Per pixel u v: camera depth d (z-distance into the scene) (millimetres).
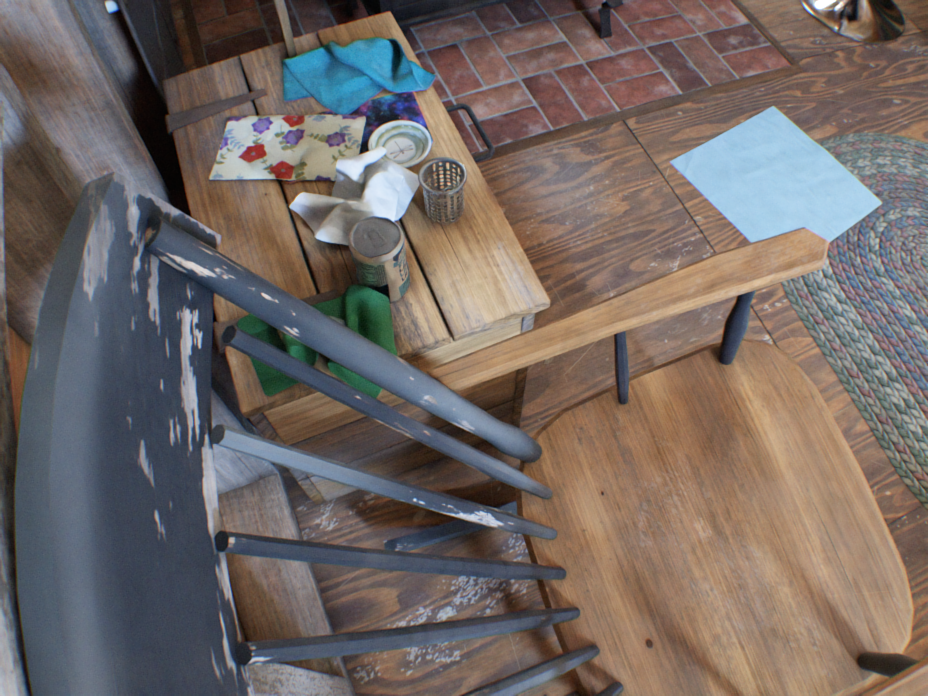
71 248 413
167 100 1184
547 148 1806
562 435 1017
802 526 902
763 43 2017
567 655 786
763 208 1719
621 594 913
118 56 1329
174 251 472
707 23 2053
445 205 1065
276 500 1337
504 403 1282
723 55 1987
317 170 1089
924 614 1257
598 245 1665
